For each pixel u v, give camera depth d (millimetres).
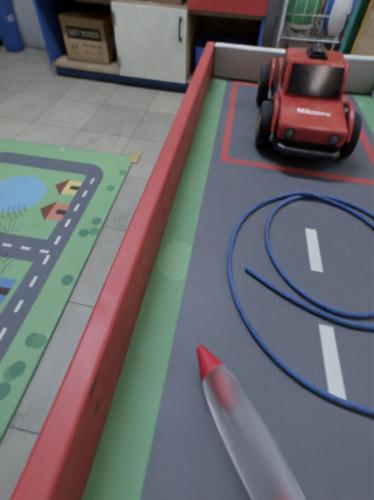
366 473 151
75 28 1980
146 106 1879
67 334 858
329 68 317
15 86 1996
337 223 274
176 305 210
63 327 872
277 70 422
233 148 355
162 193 227
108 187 1311
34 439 690
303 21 1642
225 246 249
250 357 187
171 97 1985
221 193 296
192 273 229
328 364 186
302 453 155
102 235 1123
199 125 390
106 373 149
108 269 1019
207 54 443
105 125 1695
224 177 315
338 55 333
